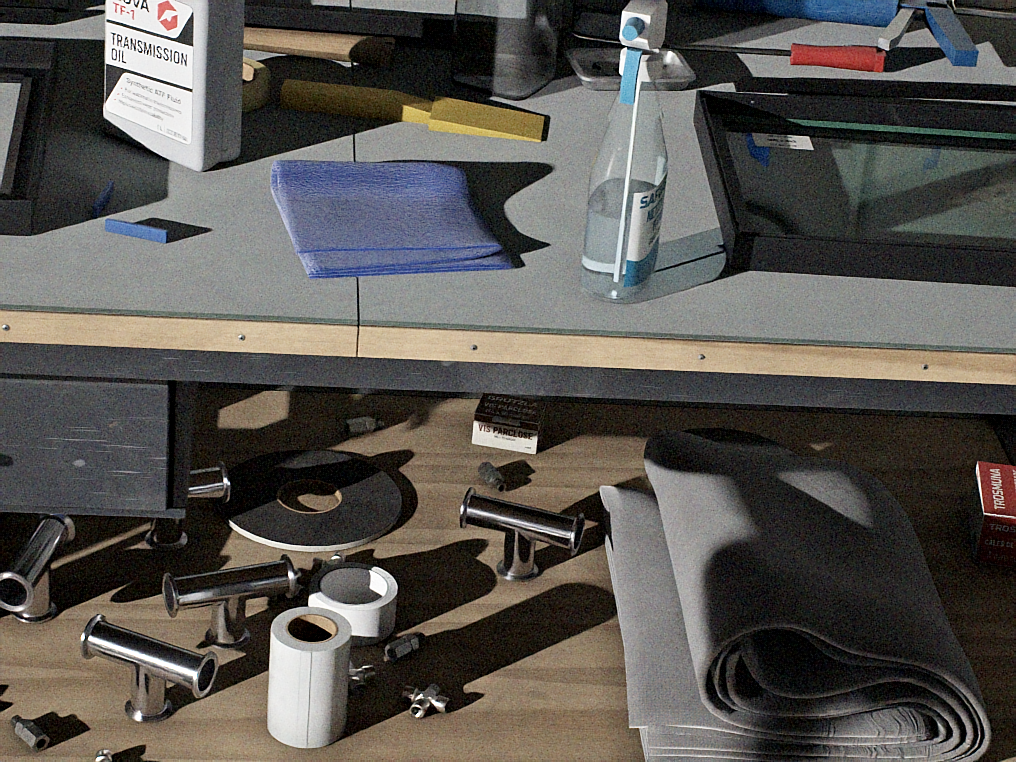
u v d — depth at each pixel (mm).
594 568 2961
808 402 2216
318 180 2310
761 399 2211
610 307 2173
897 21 2803
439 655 2773
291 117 2496
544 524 2884
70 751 2562
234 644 2750
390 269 2189
